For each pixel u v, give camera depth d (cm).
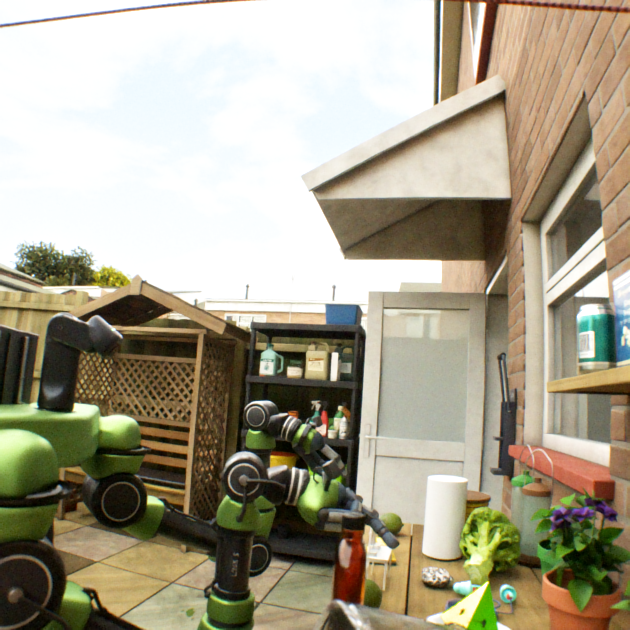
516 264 196.3
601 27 88.9
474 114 216.3
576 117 113.7
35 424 56.7
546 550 75.6
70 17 65.4
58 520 355.4
